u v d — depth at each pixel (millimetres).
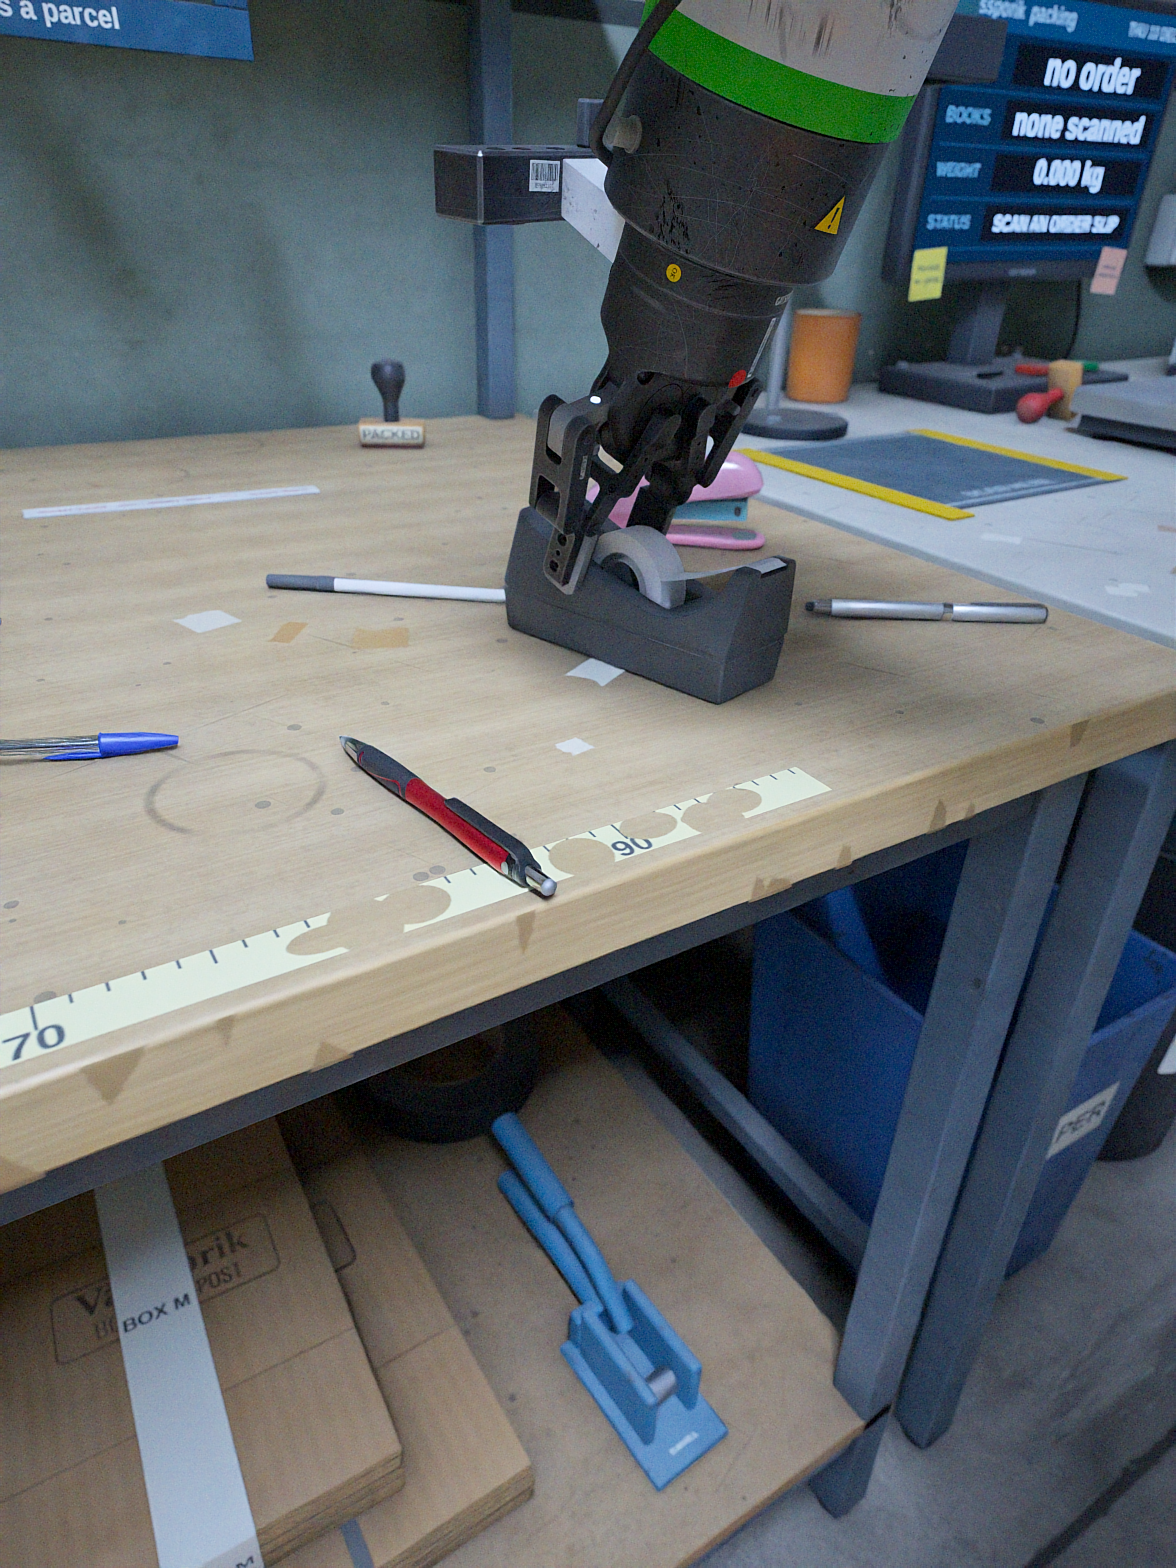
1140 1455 1062
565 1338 959
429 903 344
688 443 487
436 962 331
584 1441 881
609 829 388
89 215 865
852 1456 933
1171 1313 1198
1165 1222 1304
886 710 488
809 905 1242
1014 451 1006
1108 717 498
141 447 913
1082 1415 1094
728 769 432
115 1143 295
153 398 949
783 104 344
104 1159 351
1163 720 530
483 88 933
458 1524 790
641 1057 1518
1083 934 725
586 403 436
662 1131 1172
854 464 939
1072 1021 754
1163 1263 1253
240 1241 911
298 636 545
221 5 610
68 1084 278
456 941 332
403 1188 1095
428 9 931
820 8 325
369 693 486
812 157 358
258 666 509
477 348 1061
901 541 739
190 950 320
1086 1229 1290
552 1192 953
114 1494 737
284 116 908
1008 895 621
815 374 1206
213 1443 767
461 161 417
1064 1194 1172
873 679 520
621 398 437
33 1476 746
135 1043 286
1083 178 1230
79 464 851
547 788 414
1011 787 478
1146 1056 1079
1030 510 820
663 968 1695
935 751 453
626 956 453
